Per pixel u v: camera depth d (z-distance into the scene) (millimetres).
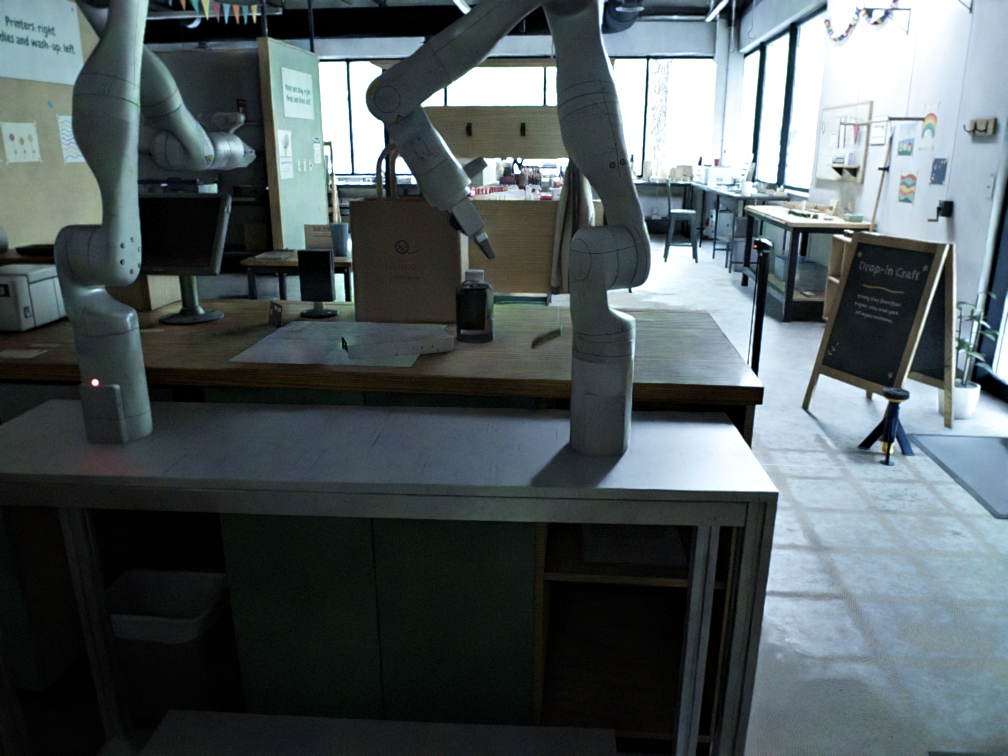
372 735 1414
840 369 3814
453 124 3905
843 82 6576
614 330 1058
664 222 12434
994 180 4052
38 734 1726
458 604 1532
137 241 1116
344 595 1554
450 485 1015
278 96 7761
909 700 1853
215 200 1699
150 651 1719
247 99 8357
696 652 1409
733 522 1013
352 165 12730
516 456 1110
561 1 1070
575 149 1066
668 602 2072
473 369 1400
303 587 1559
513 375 1364
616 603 2068
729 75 11479
